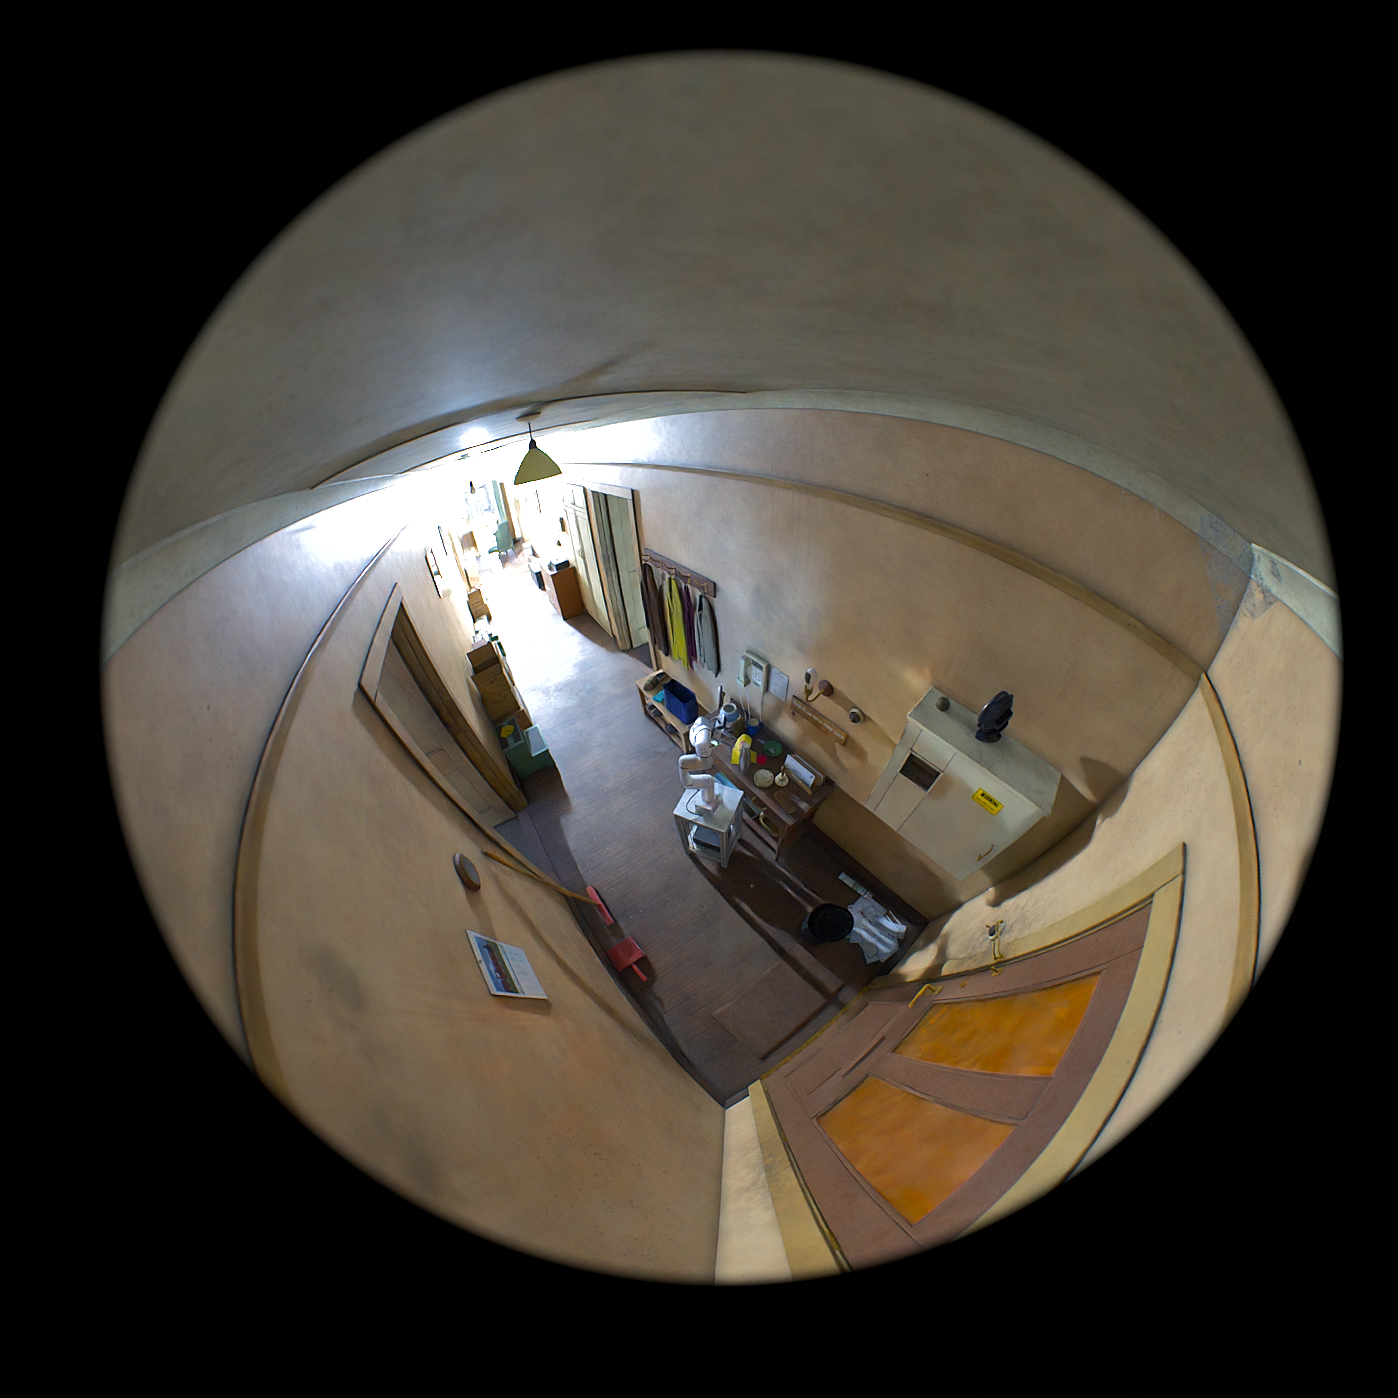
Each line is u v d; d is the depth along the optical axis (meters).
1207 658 0.308
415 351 0.160
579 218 0.070
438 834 0.855
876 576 1.258
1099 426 0.276
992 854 0.977
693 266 0.155
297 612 0.441
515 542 8.821
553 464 1.197
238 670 0.204
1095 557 0.575
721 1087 1.052
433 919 0.536
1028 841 1.015
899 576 1.176
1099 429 0.290
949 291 0.129
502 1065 0.312
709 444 1.633
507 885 1.182
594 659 4.301
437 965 0.421
